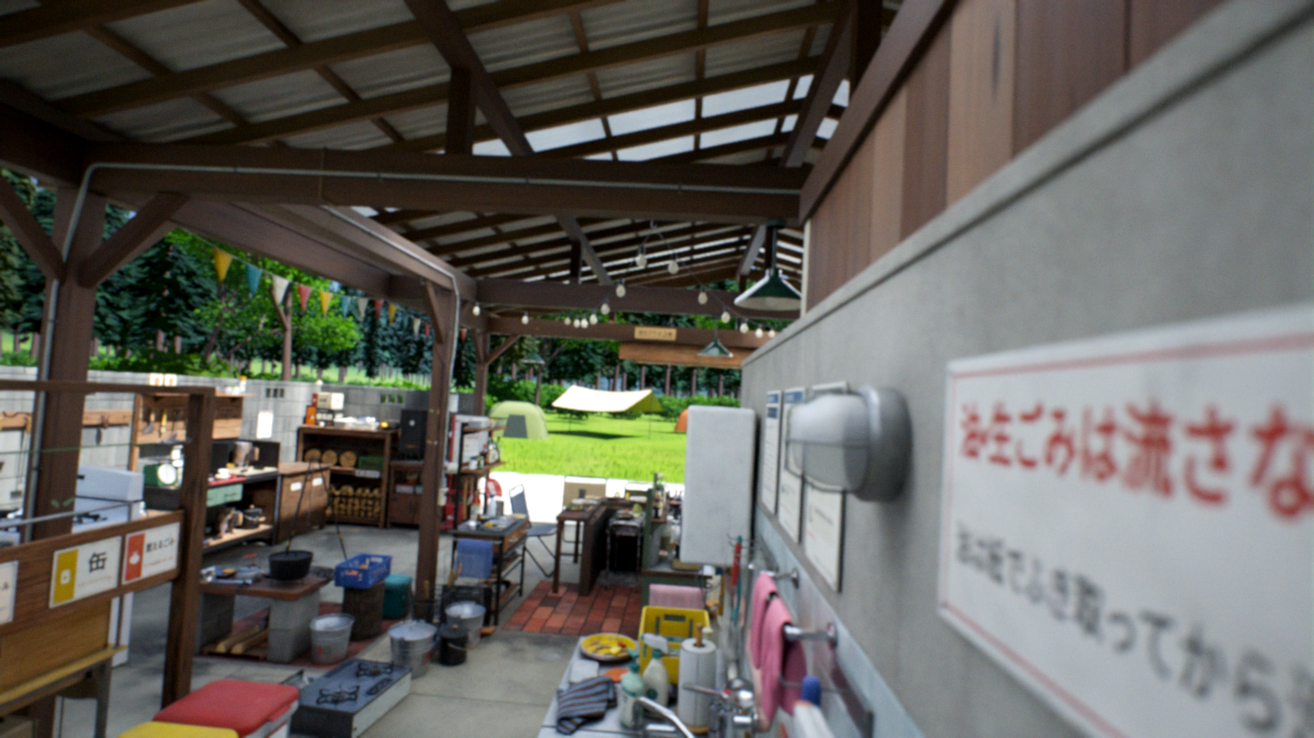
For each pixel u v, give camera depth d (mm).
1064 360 352
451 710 3404
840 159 1326
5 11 2072
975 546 444
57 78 2424
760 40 3125
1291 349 218
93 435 5000
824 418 634
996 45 682
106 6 1996
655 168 2414
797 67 3260
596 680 1945
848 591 794
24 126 2300
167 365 16939
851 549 792
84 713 3124
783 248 6866
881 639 658
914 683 563
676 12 2771
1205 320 267
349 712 3024
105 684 2280
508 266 6076
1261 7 241
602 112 3300
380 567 4532
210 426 2517
